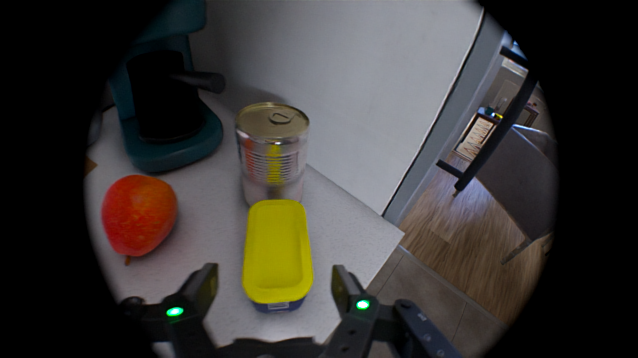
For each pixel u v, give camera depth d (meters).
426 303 1.057
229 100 0.416
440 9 0.136
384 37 0.174
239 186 0.277
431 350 0.069
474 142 2.612
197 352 0.057
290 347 0.070
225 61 0.361
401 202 0.248
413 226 1.435
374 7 0.166
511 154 1.217
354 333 0.074
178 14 0.178
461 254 1.317
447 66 0.153
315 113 0.274
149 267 0.183
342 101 0.237
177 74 0.218
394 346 0.093
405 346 0.093
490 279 1.201
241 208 0.252
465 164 2.163
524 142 1.130
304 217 0.197
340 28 0.197
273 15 0.242
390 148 0.224
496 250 1.377
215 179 0.279
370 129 0.229
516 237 1.496
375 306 0.096
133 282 0.169
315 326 0.174
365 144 0.243
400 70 0.180
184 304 0.083
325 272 0.211
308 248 0.174
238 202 0.258
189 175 0.277
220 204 0.251
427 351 0.069
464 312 1.036
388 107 0.204
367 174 0.262
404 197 0.242
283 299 0.144
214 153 0.317
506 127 0.169
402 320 0.089
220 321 0.164
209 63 0.405
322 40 0.216
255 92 0.342
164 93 0.238
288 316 0.177
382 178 0.249
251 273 0.152
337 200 0.285
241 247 0.216
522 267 1.288
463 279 1.184
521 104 0.153
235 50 0.327
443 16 0.137
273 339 0.162
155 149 0.259
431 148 0.195
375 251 0.237
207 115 0.337
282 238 0.177
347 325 0.076
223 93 0.420
